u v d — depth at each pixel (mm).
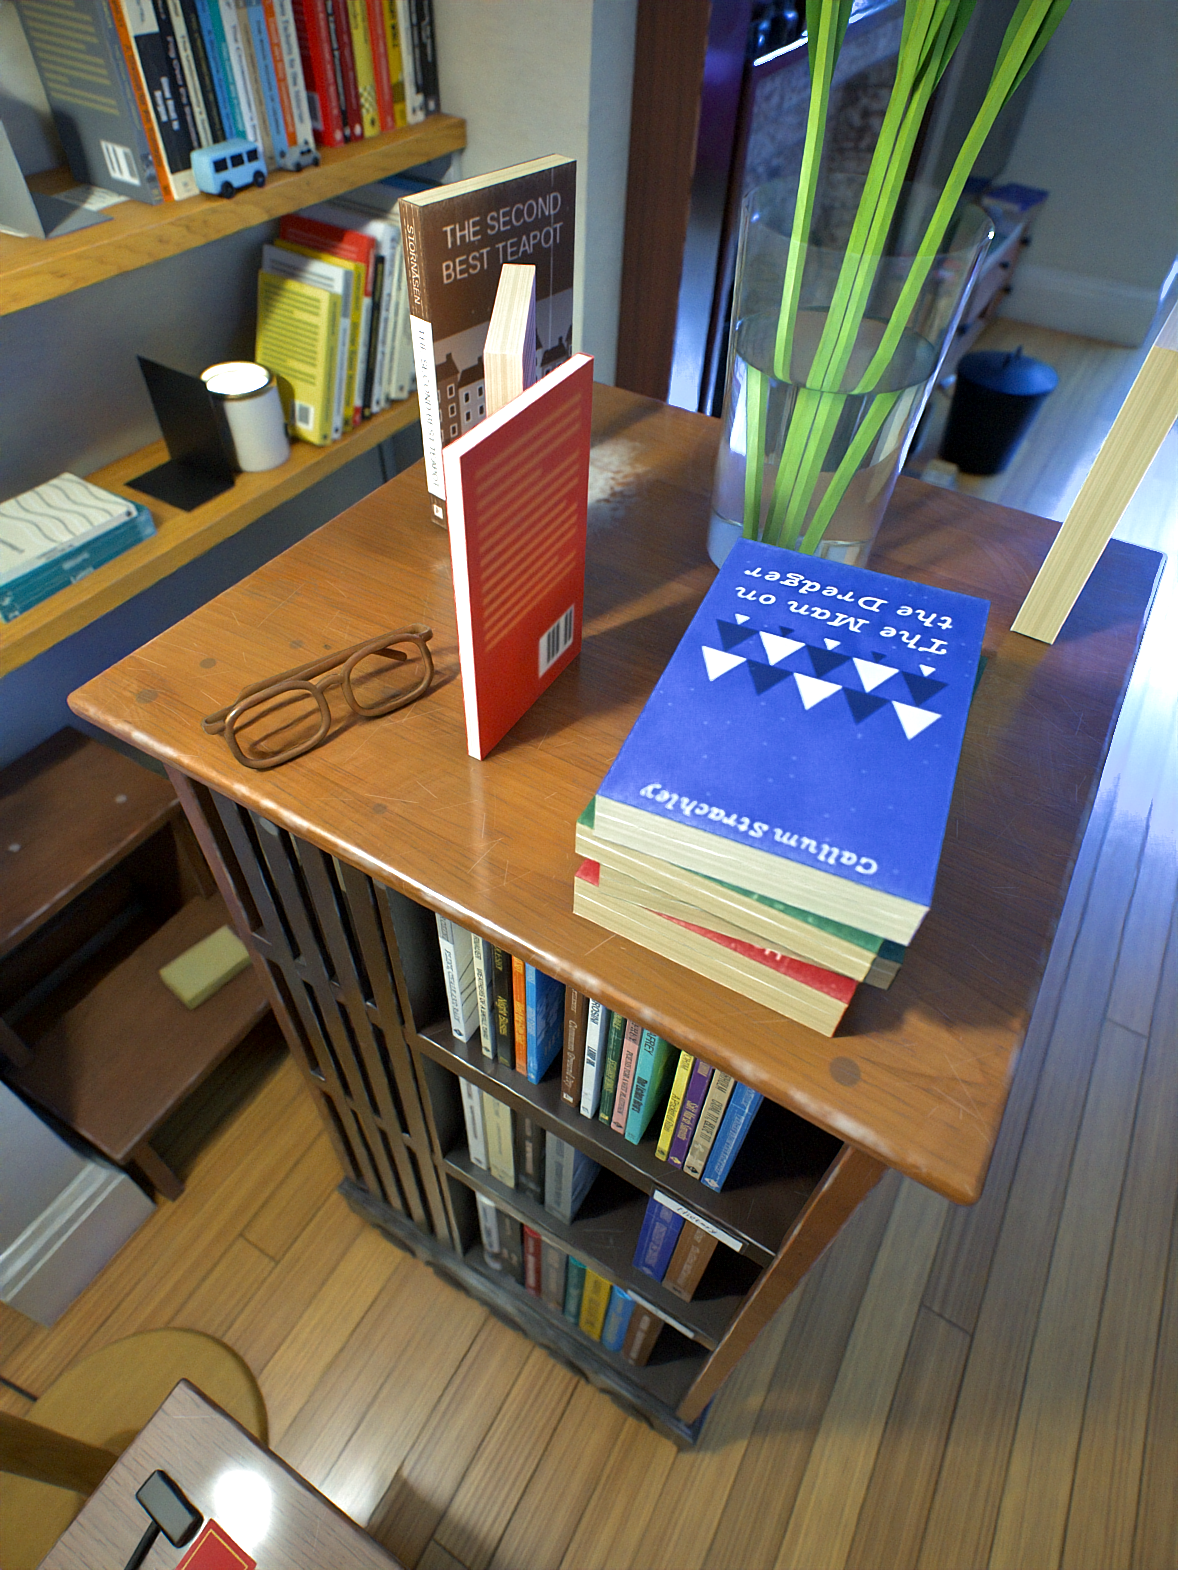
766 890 357
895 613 442
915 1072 389
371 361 1224
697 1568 1004
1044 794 500
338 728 511
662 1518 1029
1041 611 577
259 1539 605
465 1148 847
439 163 1221
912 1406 1108
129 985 1202
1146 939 1568
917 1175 366
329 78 1032
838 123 1969
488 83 1144
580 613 540
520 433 401
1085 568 546
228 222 951
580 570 516
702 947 401
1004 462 2566
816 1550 1018
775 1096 386
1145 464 497
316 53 1014
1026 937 437
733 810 354
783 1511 1038
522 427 400
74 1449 874
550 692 538
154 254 897
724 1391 1109
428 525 650
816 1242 513
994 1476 1069
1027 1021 409
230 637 559
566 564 496
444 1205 957
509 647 474
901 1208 1257
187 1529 599
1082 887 1636
